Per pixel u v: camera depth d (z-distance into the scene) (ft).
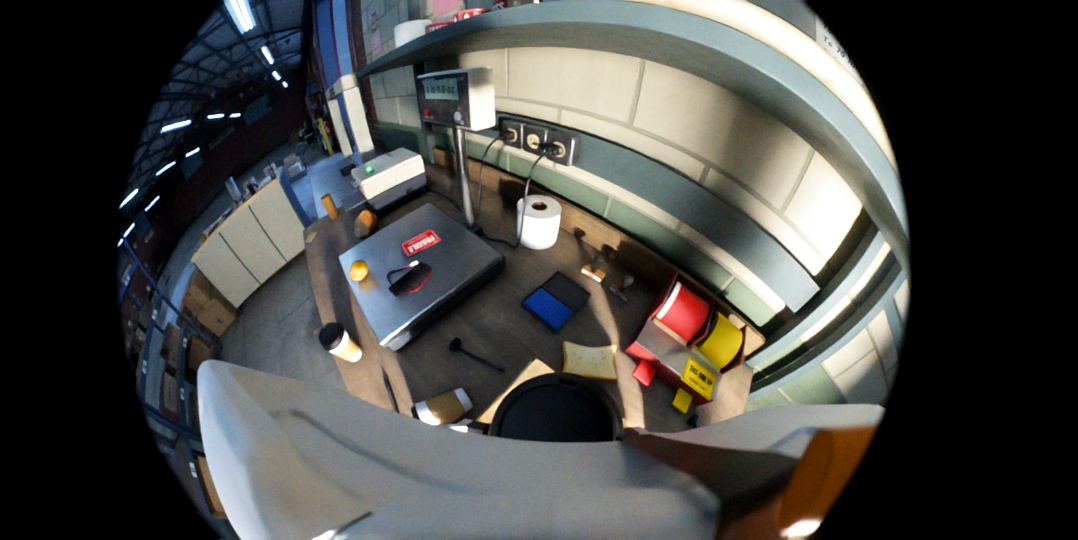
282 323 4.331
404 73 2.827
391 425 0.180
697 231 1.367
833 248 0.460
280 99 23.766
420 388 1.340
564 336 1.611
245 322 4.090
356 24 2.594
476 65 1.922
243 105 15.947
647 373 1.296
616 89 1.271
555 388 0.315
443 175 3.196
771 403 1.227
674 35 0.290
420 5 1.560
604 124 1.542
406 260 1.733
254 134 23.090
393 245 1.847
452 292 1.570
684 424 1.098
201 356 2.037
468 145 2.931
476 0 1.242
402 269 1.647
